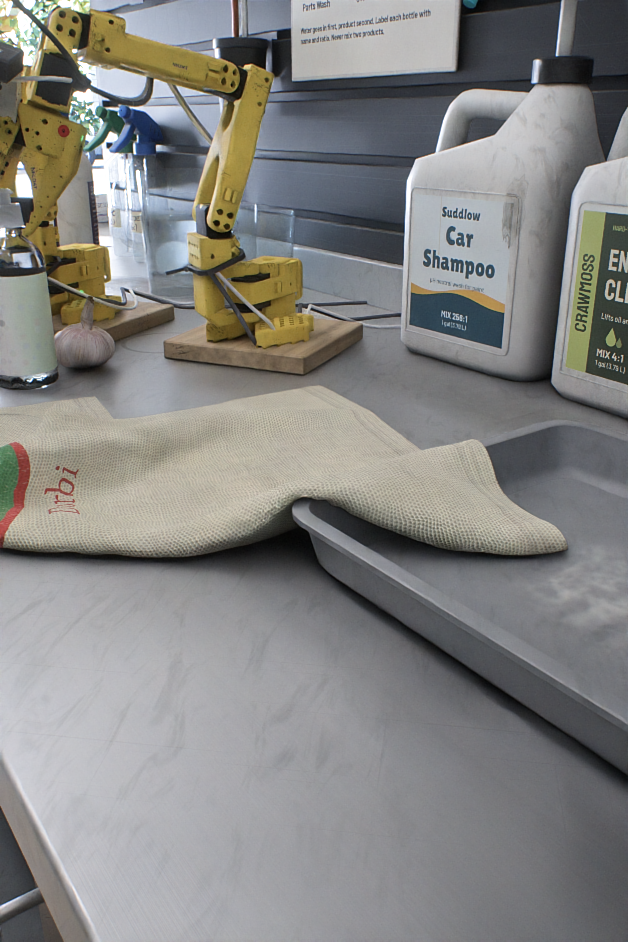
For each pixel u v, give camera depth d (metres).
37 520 0.455
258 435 0.607
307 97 1.125
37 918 1.141
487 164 0.716
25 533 0.448
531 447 0.535
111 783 0.297
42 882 0.288
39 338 0.720
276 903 0.252
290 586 0.423
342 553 0.404
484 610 0.397
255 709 0.334
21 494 0.482
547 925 0.245
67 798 0.290
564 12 0.673
